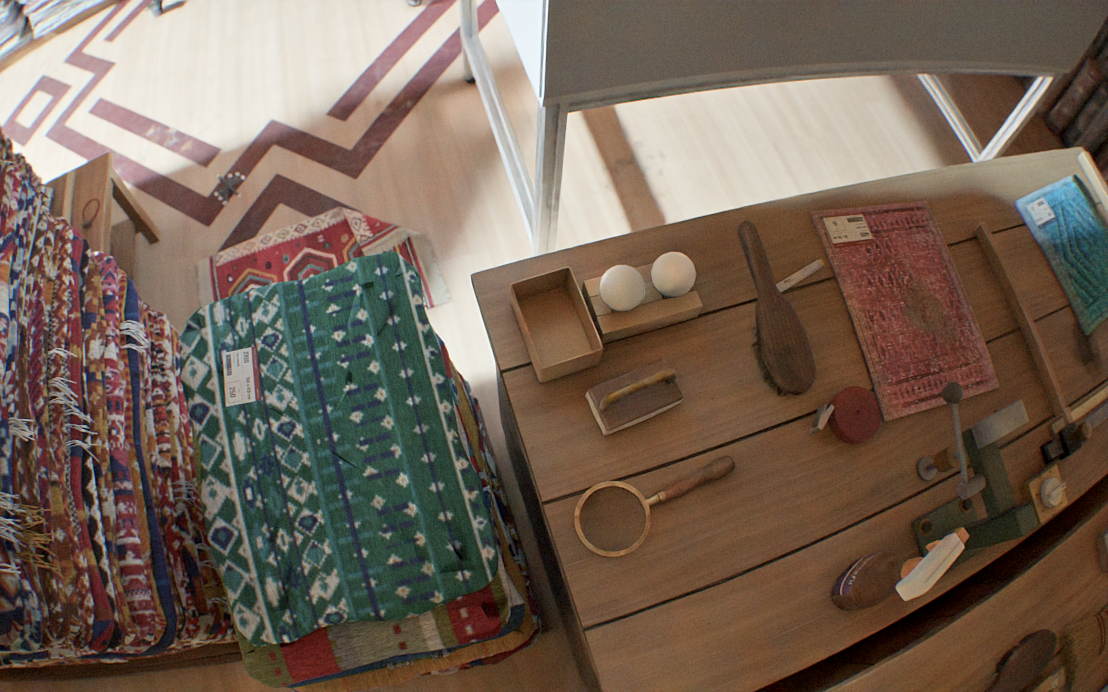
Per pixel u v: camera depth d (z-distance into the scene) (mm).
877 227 1024
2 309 635
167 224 1910
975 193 1081
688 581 839
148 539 877
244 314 954
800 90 2170
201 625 987
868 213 1032
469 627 871
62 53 2243
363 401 928
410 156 2004
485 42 2185
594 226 1934
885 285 986
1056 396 911
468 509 894
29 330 735
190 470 1133
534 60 1055
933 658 778
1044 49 1208
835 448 905
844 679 801
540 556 1619
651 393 892
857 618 821
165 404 1123
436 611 875
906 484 888
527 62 1109
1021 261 1035
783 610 826
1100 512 849
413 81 2113
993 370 944
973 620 795
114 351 946
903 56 1192
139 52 2203
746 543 857
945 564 630
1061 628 781
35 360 731
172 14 2282
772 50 1114
